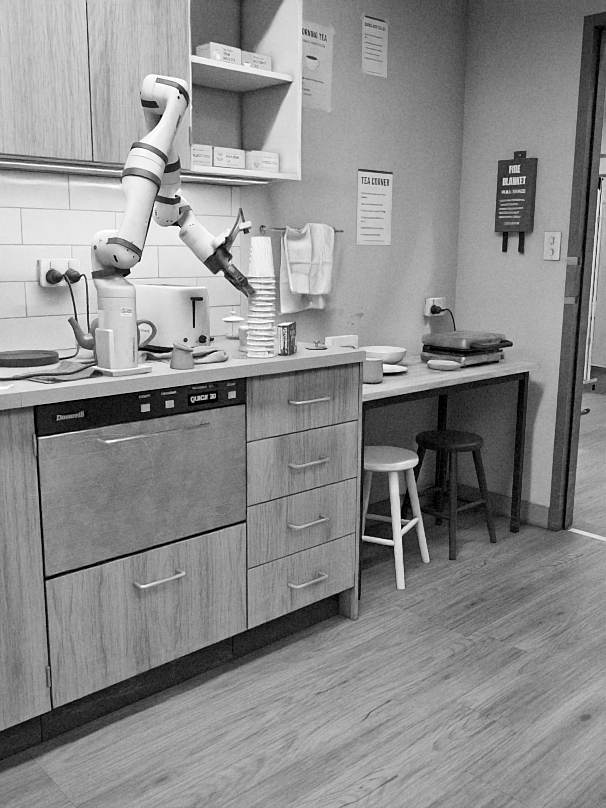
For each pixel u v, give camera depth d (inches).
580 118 123.51
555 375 132.42
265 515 89.22
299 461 91.64
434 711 82.74
